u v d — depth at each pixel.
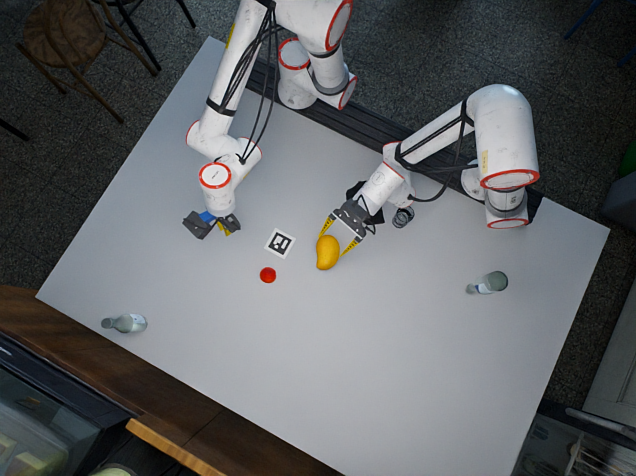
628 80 2.554
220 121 1.044
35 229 2.374
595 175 2.435
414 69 2.569
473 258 1.435
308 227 1.456
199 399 1.743
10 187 2.422
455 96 2.534
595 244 1.445
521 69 2.569
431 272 1.426
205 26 2.629
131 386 1.474
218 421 1.610
